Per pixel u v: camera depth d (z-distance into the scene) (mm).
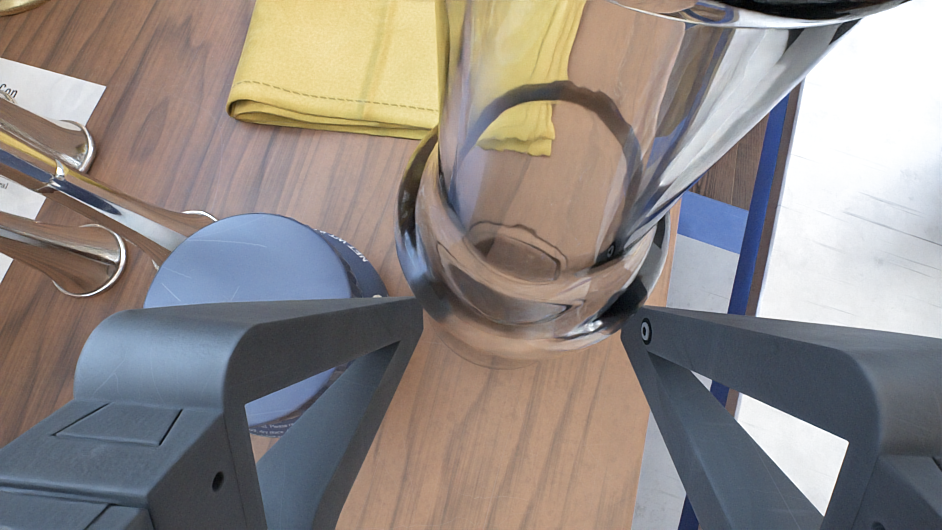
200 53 238
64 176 137
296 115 220
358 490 189
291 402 146
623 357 201
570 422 195
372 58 229
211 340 55
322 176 221
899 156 326
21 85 233
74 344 204
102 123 229
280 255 157
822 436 283
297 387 147
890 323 298
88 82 233
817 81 340
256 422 145
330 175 221
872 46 347
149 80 234
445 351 202
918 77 341
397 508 188
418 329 127
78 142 217
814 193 320
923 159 325
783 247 311
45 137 203
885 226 314
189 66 236
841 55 345
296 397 146
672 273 833
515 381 199
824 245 311
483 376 200
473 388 199
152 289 155
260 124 228
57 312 207
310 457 85
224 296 154
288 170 222
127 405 54
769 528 72
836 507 51
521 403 197
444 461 192
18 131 193
